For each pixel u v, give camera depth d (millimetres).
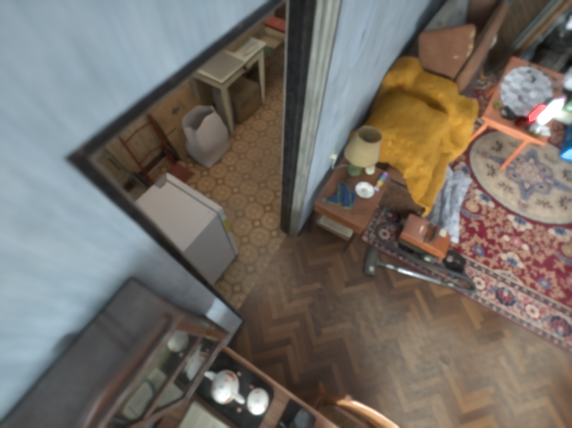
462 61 2342
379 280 2336
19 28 238
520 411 1919
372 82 2039
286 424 1223
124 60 332
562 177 2924
